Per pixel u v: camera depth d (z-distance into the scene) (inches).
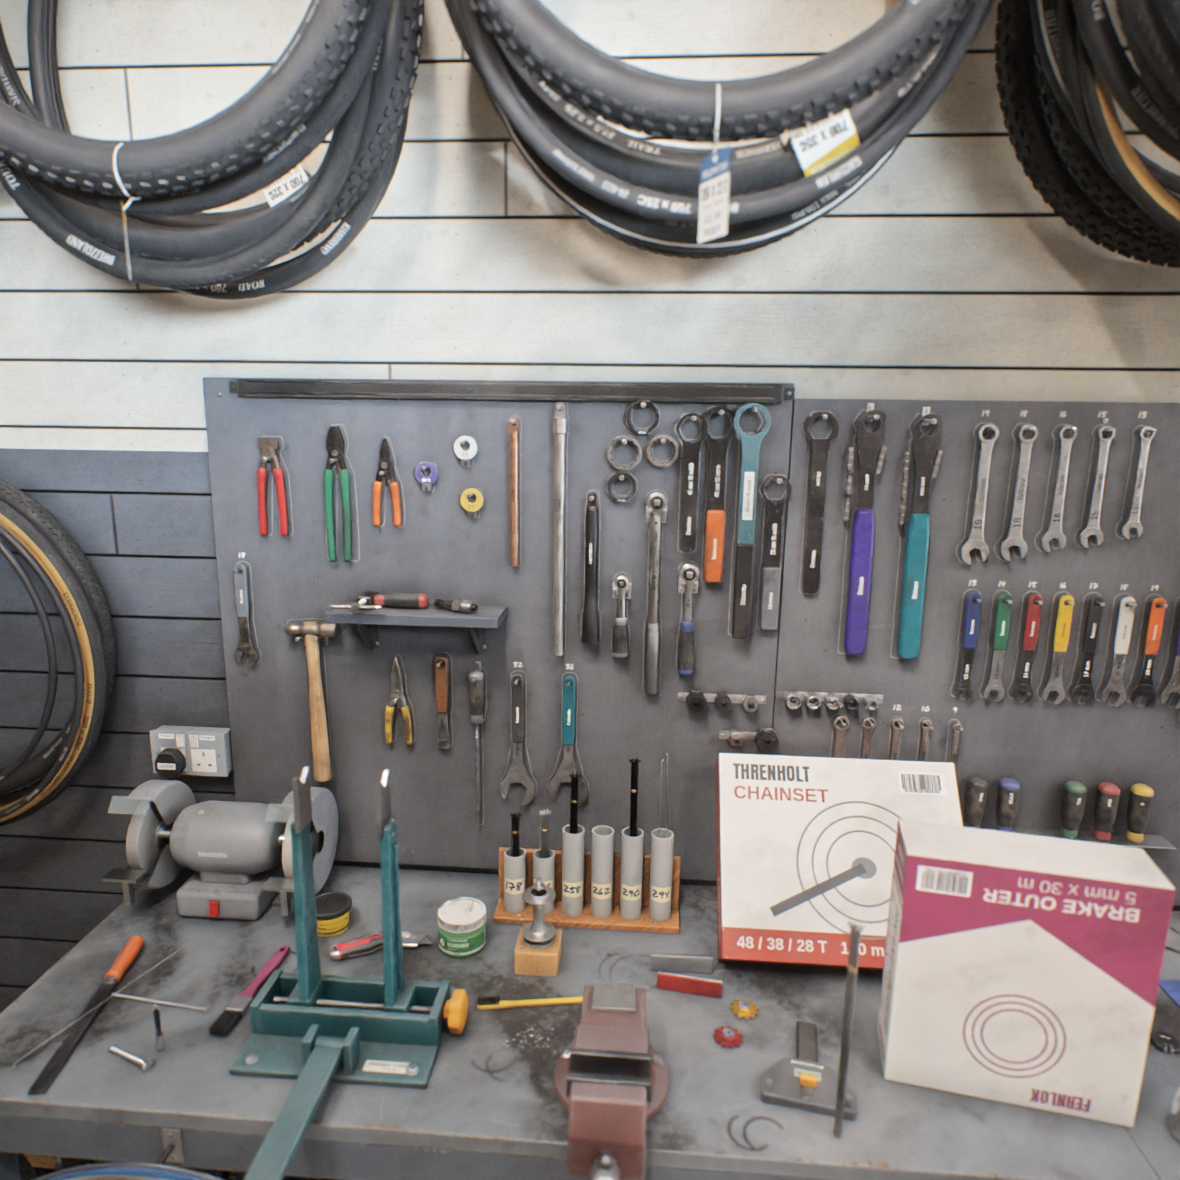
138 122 53.90
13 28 53.31
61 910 66.72
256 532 58.16
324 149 53.32
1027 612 54.59
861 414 53.39
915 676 56.62
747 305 53.28
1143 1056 39.88
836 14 49.55
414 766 60.90
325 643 59.35
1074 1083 40.99
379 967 51.91
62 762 58.07
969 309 52.31
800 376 53.94
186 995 49.14
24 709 63.28
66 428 58.51
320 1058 42.16
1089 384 52.68
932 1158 38.84
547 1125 40.37
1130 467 52.77
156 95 53.48
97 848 65.27
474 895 59.98
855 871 52.27
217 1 52.04
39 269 56.35
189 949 53.41
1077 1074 40.86
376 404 55.67
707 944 54.68
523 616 57.91
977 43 49.29
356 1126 40.17
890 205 51.42
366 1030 44.98
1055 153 46.29
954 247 51.66
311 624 58.11
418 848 62.25
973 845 41.79
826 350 53.47
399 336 55.39
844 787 54.65
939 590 55.30
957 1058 42.26
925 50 34.79
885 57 34.25
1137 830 56.14
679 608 56.93
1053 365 52.60
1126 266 51.12
